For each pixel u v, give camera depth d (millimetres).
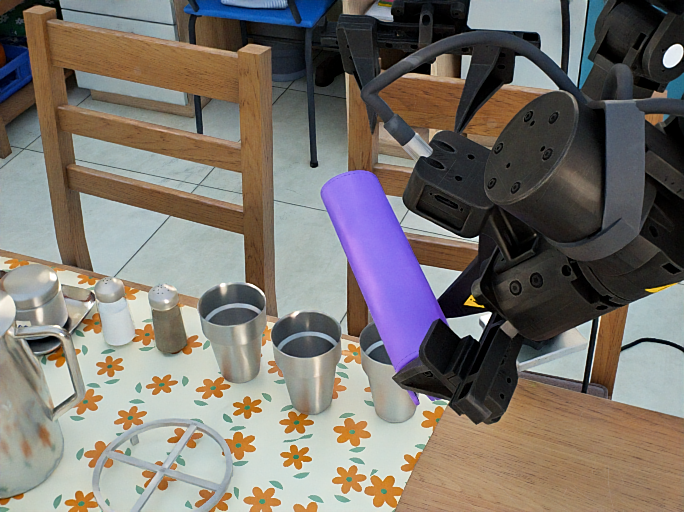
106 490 998
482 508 965
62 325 1188
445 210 524
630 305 2331
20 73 3102
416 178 517
